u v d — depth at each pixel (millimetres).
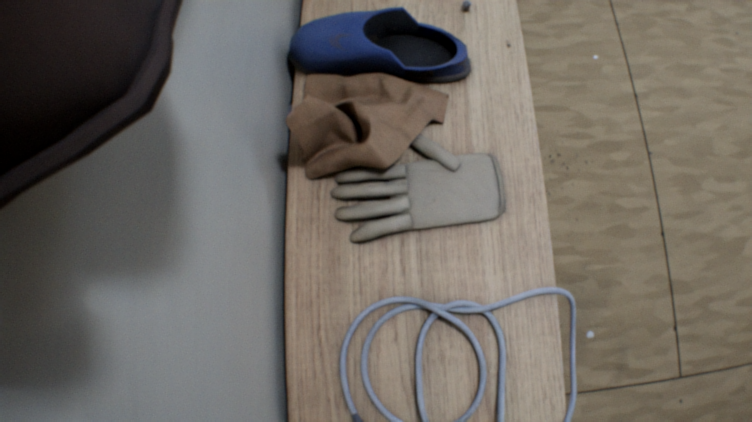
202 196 413
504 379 537
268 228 580
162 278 336
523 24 1207
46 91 119
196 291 388
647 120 1122
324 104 557
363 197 597
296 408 537
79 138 139
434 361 551
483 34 676
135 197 307
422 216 592
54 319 214
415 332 561
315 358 554
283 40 659
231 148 482
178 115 373
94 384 239
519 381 542
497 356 551
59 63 117
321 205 608
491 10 689
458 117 638
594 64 1169
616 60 1172
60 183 228
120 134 290
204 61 419
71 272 233
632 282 1013
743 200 1059
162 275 336
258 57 562
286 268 587
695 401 932
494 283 576
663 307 995
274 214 605
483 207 593
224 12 460
